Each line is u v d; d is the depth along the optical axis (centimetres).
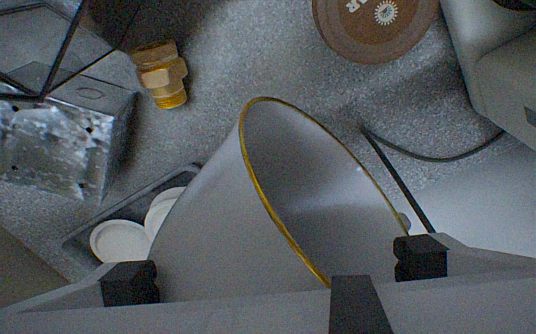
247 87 38.1
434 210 46.4
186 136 40.6
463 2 31.3
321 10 26.1
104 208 44.9
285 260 7.7
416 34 27.4
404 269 10.0
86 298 8.5
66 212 44.9
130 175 42.7
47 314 5.4
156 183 40.0
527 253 35.9
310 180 15.3
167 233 10.8
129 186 43.5
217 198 9.1
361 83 38.7
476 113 41.4
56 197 43.6
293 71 37.6
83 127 31.4
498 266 7.5
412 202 27.1
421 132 42.3
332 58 37.1
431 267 8.8
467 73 36.1
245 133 12.2
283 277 7.9
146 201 44.4
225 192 8.9
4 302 44.2
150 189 40.4
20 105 30.0
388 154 43.5
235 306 5.1
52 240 47.1
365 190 14.7
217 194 9.2
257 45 36.0
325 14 26.2
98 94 33.6
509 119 32.3
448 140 43.1
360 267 13.7
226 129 40.5
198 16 34.2
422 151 43.6
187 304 5.4
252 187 8.0
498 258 7.7
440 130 42.3
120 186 43.4
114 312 5.3
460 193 46.4
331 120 40.7
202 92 38.1
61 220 45.5
